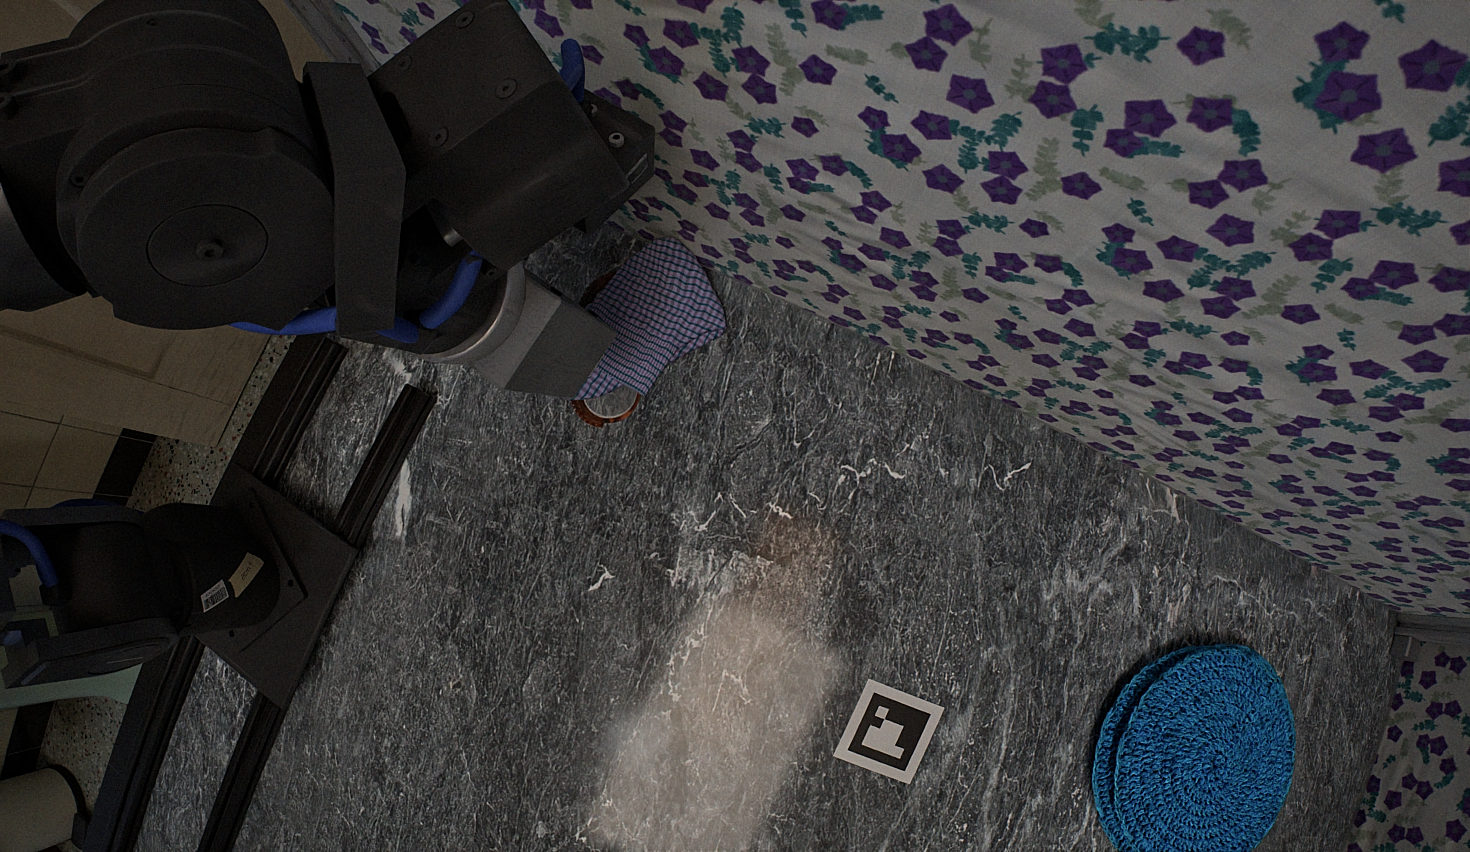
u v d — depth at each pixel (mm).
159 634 241
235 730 363
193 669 368
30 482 854
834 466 405
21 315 644
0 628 171
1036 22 145
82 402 785
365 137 118
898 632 379
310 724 366
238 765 341
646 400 417
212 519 338
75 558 223
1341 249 148
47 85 76
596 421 411
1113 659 370
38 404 704
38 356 684
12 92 72
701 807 355
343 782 356
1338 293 164
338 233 118
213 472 1125
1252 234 167
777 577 389
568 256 442
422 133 138
